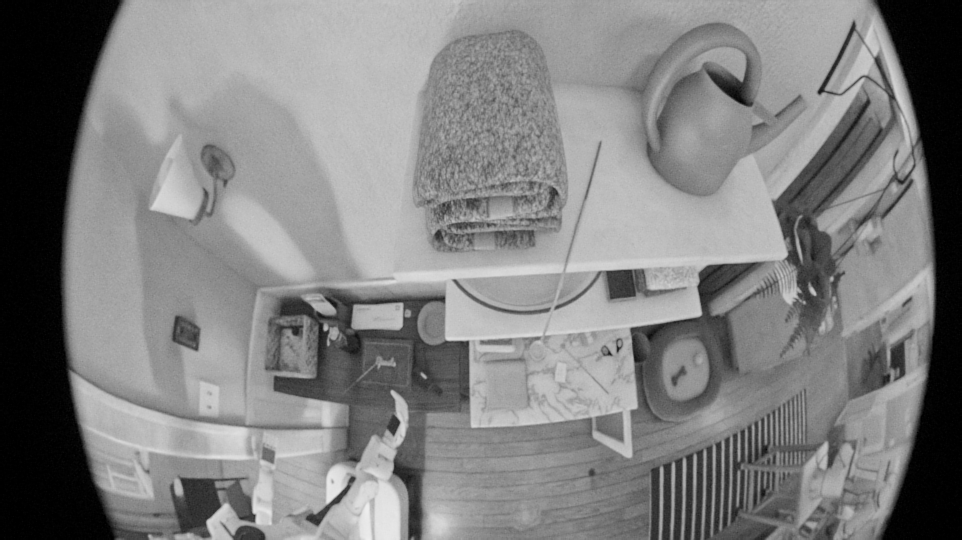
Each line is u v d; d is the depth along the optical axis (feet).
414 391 3.375
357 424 5.620
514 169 0.746
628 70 1.176
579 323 1.897
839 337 5.235
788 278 1.173
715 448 5.015
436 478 5.279
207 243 2.100
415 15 0.940
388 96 1.283
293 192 1.779
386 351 3.468
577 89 1.254
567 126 1.170
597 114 1.197
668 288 1.794
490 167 0.752
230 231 2.021
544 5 0.937
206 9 0.437
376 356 3.448
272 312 3.624
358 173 1.746
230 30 0.626
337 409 5.302
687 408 5.011
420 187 0.778
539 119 0.787
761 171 1.627
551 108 0.854
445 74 0.907
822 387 4.834
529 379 3.237
